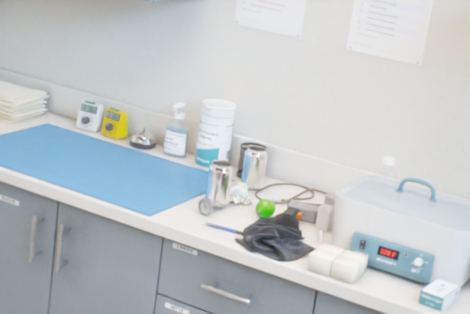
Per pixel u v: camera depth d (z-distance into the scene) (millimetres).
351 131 3076
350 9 3006
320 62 3084
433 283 2462
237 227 2749
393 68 2975
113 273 2849
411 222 2515
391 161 2928
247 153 3038
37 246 2967
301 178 3155
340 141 3099
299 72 3124
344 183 3087
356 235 2585
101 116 3430
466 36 2854
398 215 2527
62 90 3545
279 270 2552
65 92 3540
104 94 3495
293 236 2695
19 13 3611
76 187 2872
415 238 2521
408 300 2435
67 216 2892
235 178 3152
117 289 2852
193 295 2730
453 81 2896
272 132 3207
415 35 2922
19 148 3140
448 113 2920
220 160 2888
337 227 2625
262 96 3201
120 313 2863
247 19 3174
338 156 3112
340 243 2627
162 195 2904
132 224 2748
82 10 3476
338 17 3029
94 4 3447
